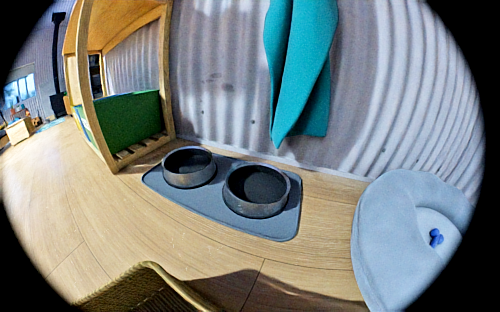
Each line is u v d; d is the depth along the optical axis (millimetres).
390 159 326
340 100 338
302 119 367
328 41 180
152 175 401
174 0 304
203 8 319
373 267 82
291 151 499
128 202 287
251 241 240
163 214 280
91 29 253
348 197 343
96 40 395
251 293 132
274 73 291
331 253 191
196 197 343
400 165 310
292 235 242
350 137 377
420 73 145
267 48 257
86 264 87
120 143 431
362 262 107
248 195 352
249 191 365
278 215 302
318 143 434
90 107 248
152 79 572
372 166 383
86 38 136
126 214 251
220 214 300
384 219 129
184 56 457
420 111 203
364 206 197
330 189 384
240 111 490
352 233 185
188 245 218
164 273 88
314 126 336
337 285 117
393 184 185
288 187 326
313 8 146
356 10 161
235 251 217
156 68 544
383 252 87
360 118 340
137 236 207
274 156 521
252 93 450
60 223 127
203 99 538
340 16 196
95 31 292
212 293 128
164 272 89
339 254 184
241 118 500
